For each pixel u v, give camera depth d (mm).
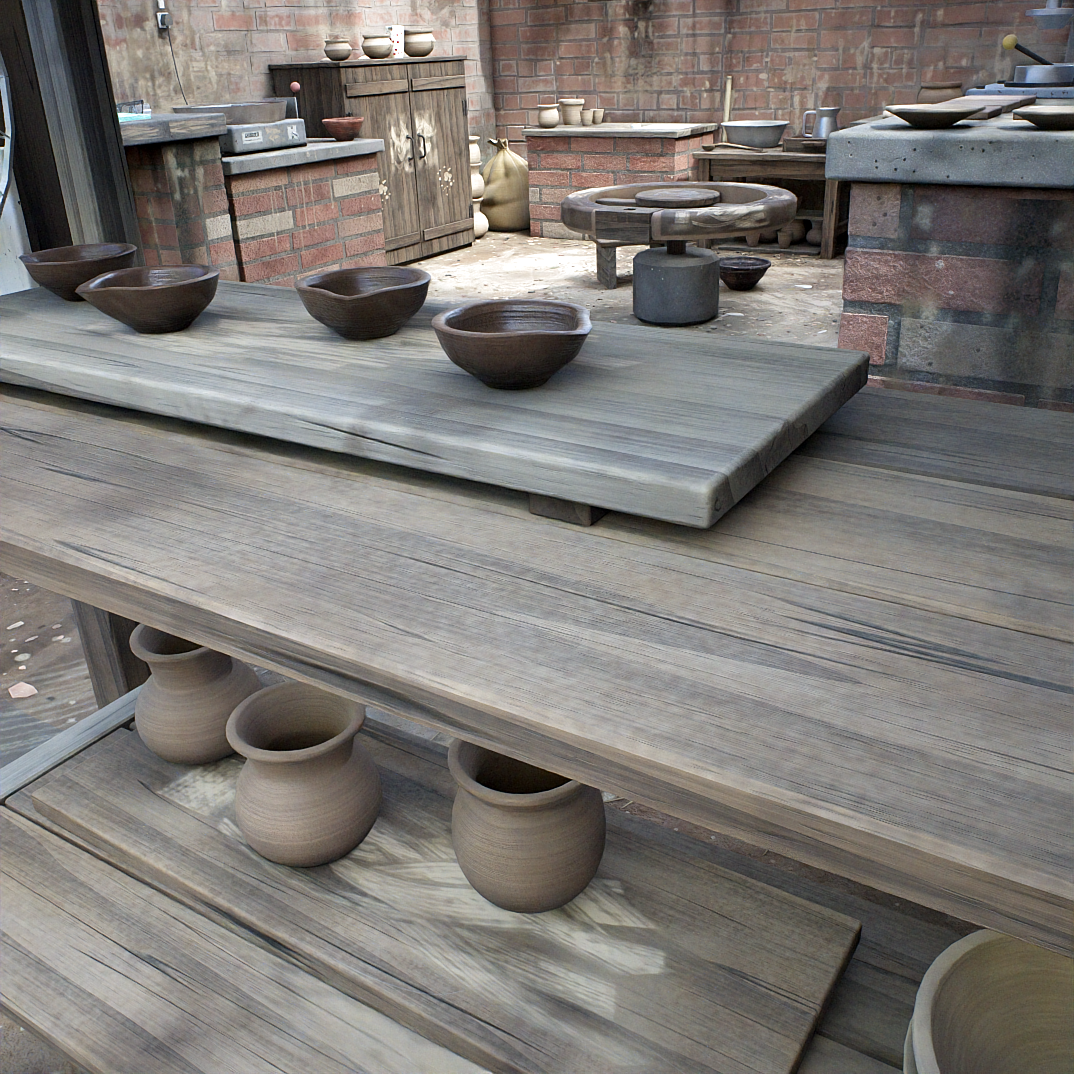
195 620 384
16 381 585
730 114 5389
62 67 775
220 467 501
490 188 5827
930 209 1342
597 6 5541
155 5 4104
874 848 261
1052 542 396
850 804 266
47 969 686
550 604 367
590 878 663
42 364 566
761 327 3778
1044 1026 516
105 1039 635
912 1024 484
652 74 5526
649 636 345
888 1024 625
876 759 282
